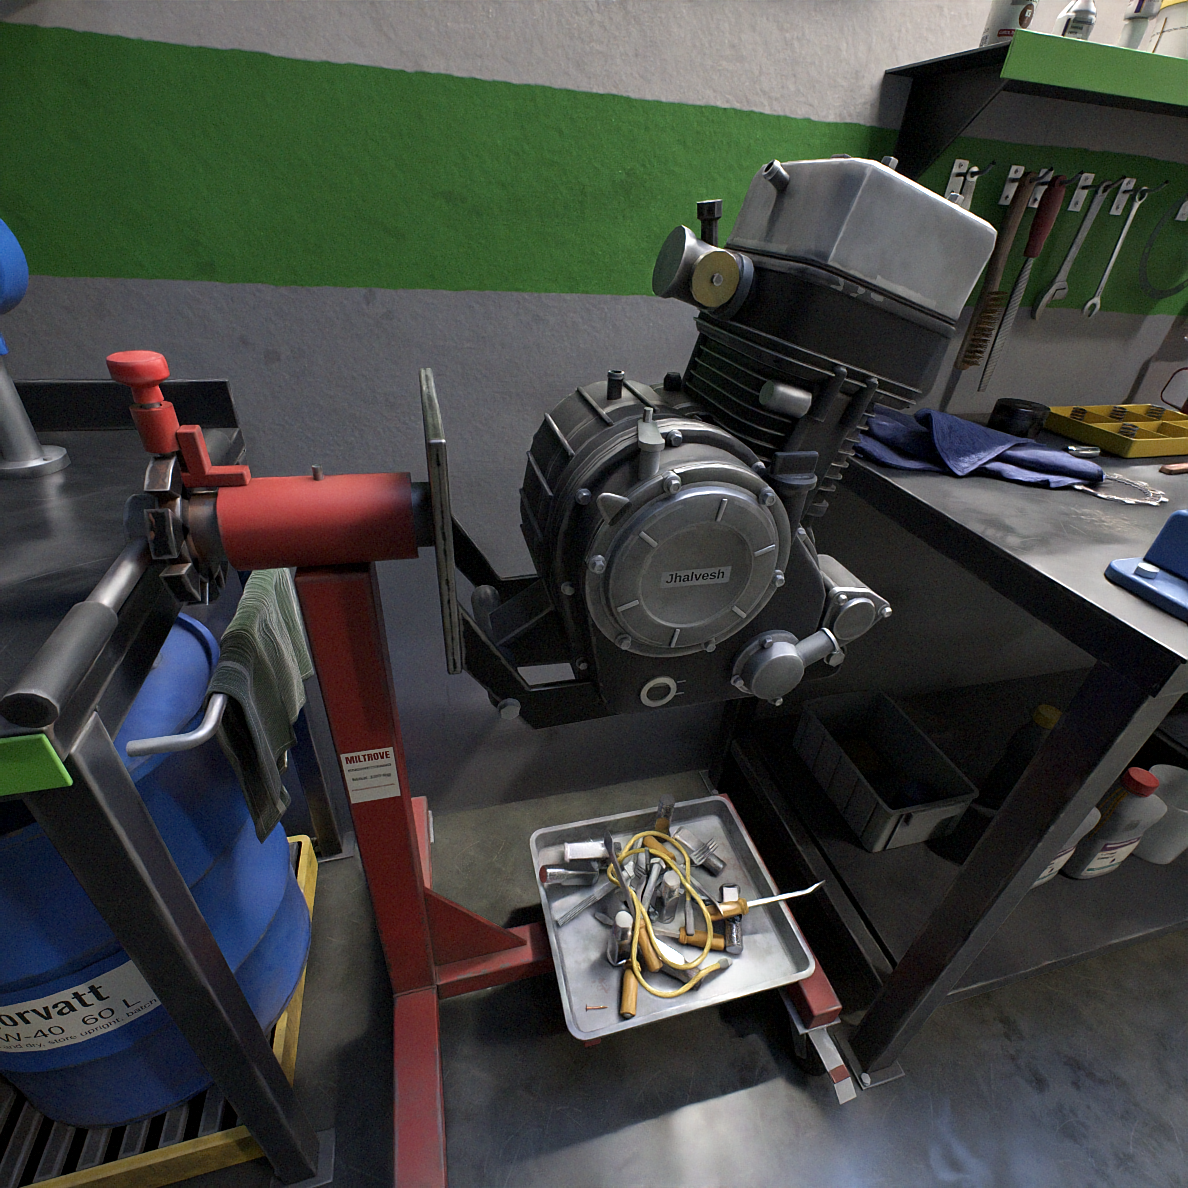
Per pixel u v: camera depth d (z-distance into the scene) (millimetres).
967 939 745
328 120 665
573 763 1344
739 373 506
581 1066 955
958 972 804
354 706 582
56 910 581
